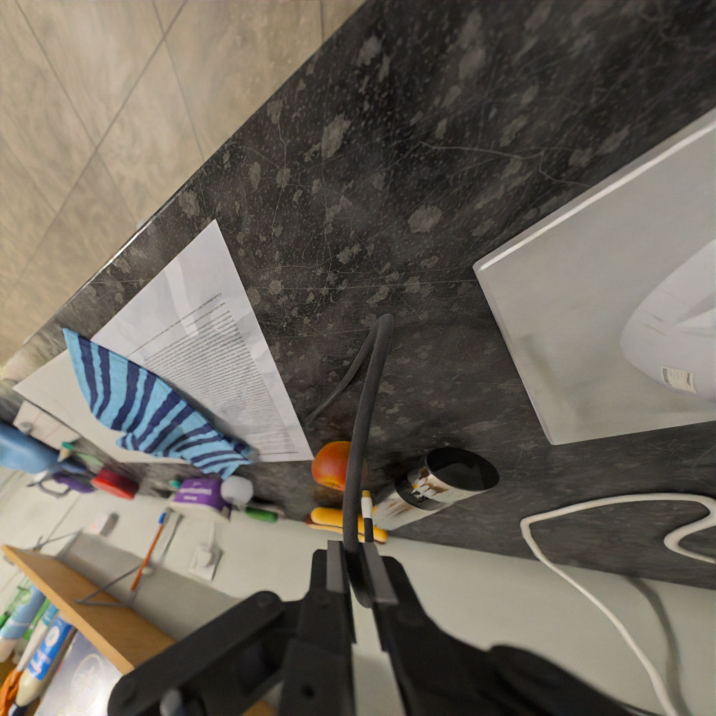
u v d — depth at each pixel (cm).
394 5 7.4
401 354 16.4
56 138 69.9
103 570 79.0
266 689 6.6
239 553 59.6
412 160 9.7
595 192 8.7
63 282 112.3
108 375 29.4
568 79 7.5
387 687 34.6
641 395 13.2
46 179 79.4
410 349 15.9
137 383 29.0
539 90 7.8
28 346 30.4
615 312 10.8
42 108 65.5
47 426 56.7
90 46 54.6
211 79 53.1
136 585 63.4
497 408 17.5
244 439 32.8
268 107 9.7
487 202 10.0
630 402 13.6
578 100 7.8
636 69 7.1
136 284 18.3
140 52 53.1
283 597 48.6
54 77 60.2
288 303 15.9
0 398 51.0
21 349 31.6
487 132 8.7
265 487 45.5
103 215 83.0
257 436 31.1
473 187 9.8
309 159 10.5
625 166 8.3
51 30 54.4
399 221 11.2
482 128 8.7
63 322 24.5
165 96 57.1
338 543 9.9
